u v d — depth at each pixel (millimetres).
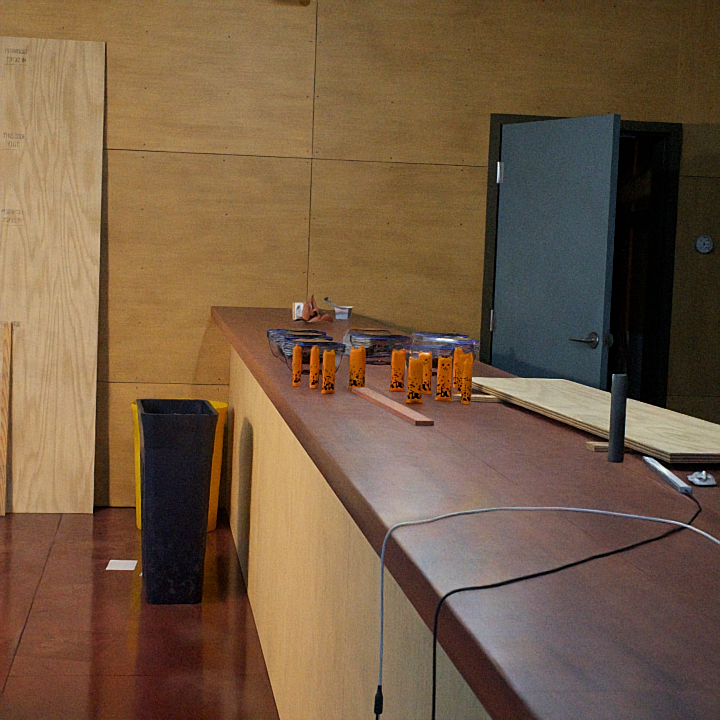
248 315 6760
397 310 7721
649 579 1574
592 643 1307
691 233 7912
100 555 6453
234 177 7537
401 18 7586
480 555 1664
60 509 7384
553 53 7716
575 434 2804
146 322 7539
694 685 1191
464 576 1555
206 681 4677
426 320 7748
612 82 7776
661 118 7831
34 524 7081
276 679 4464
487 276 7758
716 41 7837
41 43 7322
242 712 4384
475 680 1301
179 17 7426
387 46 7589
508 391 3302
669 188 7857
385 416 2980
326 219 7624
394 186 7660
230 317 6527
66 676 4673
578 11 7715
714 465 2457
